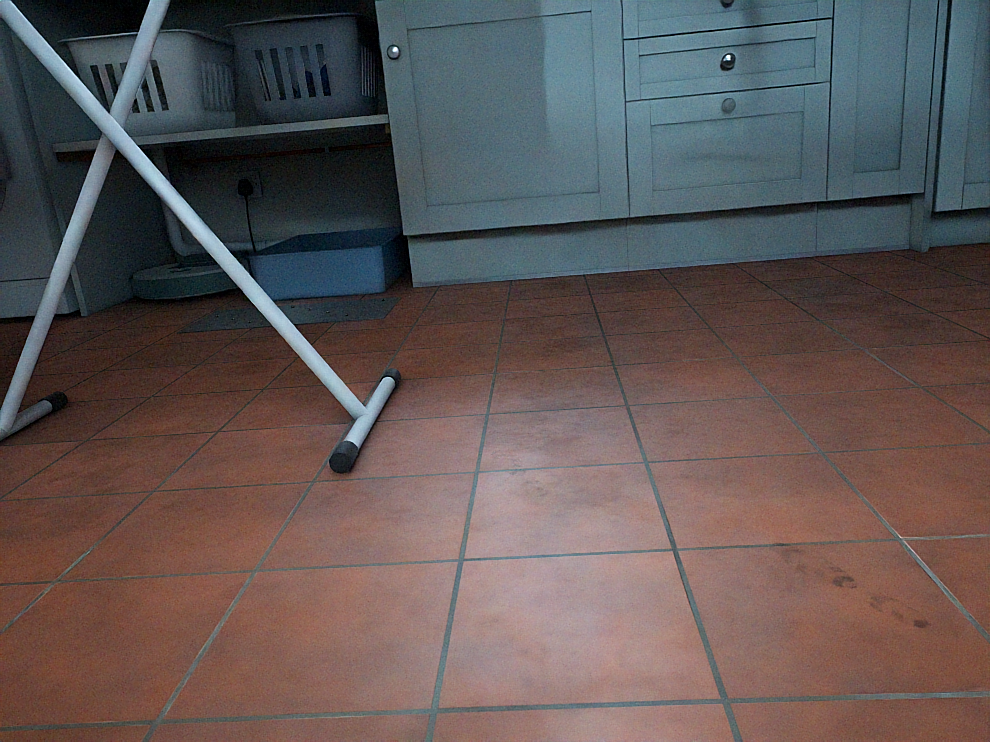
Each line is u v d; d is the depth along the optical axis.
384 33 1.929
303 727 0.541
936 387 1.068
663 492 0.835
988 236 2.056
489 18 1.907
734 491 0.823
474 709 0.543
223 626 0.666
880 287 1.673
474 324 1.672
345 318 1.834
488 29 1.922
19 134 2.019
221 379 1.423
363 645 0.623
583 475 0.893
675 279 1.956
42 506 0.944
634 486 0.855
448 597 0.678
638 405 1.100
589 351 1.390
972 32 1.861
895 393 1.059
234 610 0.688
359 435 1.023
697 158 1.983
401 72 1.953
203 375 1.461
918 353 1.217
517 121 1.980
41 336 1.145
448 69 1.953
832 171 1.968
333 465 0.956
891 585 0.640
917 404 1.014
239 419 1.194
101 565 0.789
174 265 2.454
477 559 0.735
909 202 2.042
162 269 2.380
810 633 0.590
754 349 1.314
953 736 0.485
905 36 1.879
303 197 2.633
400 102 1.974
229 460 1.034
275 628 0.656
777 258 2.099
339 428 1.116
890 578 0.650
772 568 0.678
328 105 2.061
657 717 0.520
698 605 0.636
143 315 2.114
